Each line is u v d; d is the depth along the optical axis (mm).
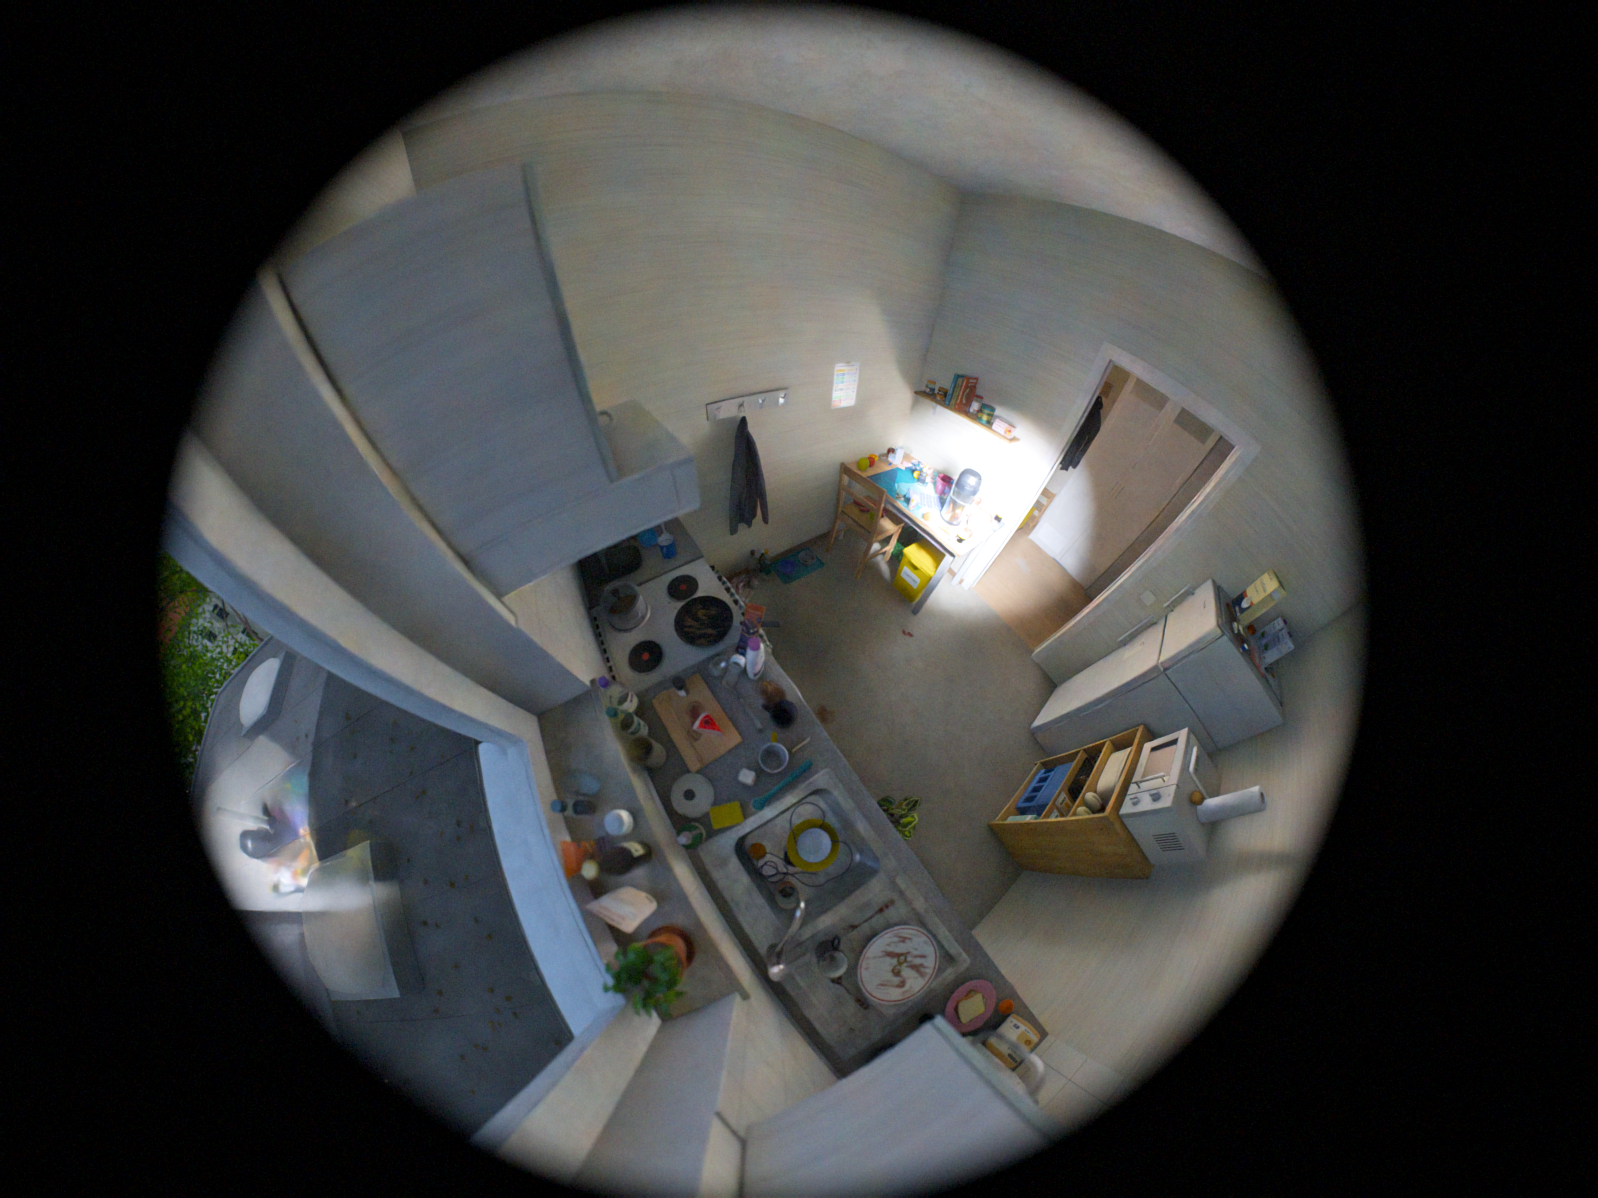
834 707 1905
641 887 562
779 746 894
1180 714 735
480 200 111
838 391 1671
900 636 2195
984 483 1889
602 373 1004
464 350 230
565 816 644
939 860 1333
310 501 172
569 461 434
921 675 2013
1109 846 679
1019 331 1124
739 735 989
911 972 536
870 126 416
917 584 2190
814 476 2144
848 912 674
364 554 270
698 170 526
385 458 241
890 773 1653
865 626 2247
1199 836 368
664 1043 284
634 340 969
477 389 275
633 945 372
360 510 236
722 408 1402
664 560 1460
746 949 615
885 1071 151
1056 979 463
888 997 491
